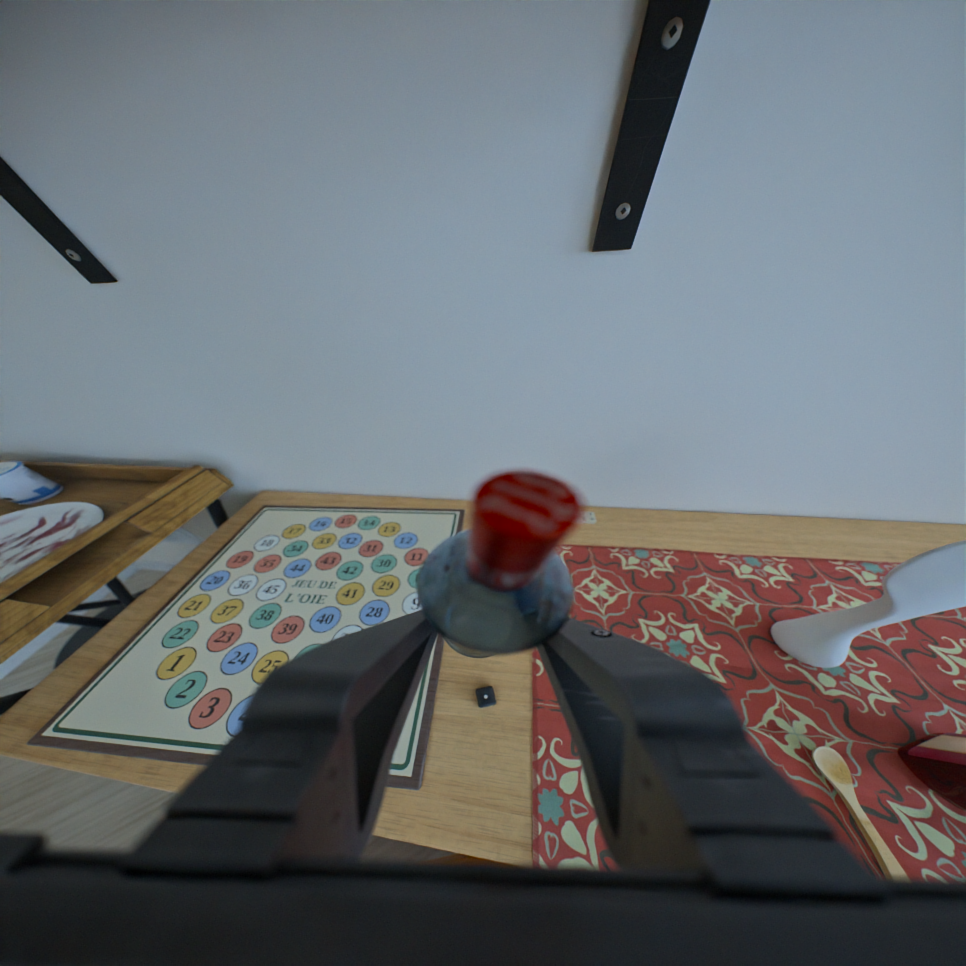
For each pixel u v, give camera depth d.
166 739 0.227
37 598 0.289
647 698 0.051
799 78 0.125
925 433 0.264
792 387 0.241
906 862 0.167
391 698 0.082
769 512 0.394
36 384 0.340
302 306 0.230
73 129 0.161
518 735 0.223
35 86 0.150
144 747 0.224
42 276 0.232
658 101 0.130
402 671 0.091
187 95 0.147
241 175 0.170
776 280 0.183
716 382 0.245
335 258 0.200
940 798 0.187
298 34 0.129
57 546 0.337
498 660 0.266
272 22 0.127
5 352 0.303
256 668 0.265
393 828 0.189
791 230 0.164
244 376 0.295
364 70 0.135
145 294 0.235
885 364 0.218
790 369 0.229
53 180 0.181
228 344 0.266
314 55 0.133
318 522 0.418
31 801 0.658
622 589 0.316
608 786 0.063
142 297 0.238
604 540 0.372
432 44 0.127
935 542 0.345
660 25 0.115
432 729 0.228
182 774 0.215
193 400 0.333
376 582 0.332
